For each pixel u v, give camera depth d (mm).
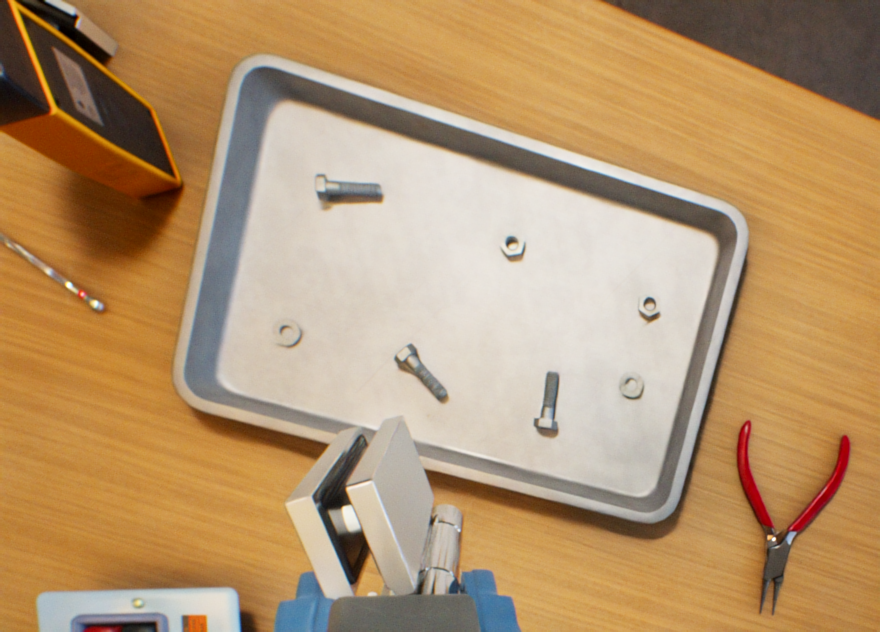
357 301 485
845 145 508
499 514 512
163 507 489
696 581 533
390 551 244
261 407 475
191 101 463
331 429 473
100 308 466
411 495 291
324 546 239
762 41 1306
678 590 532
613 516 491
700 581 533
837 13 1314
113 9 453
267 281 478
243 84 440
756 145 502
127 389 478
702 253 505
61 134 369
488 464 499
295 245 478
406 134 474
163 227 470
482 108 481
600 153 492
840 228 514
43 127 360
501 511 512
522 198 489
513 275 494
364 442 321
